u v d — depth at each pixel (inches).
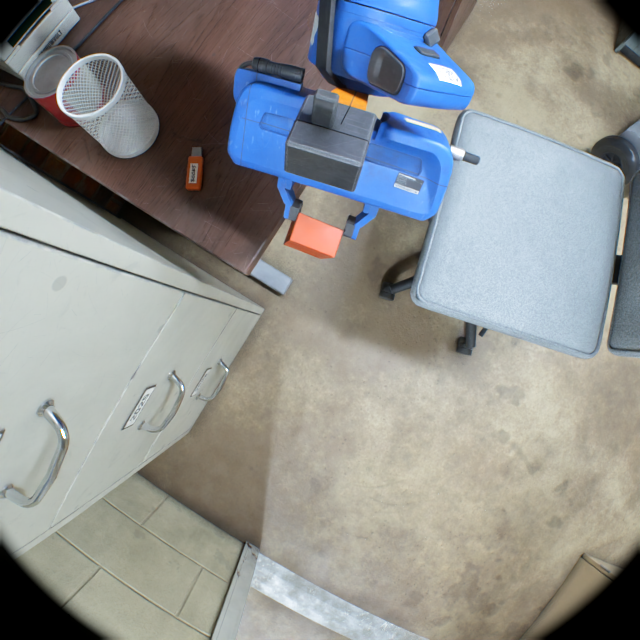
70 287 10.74
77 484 19.04
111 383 16.97
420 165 11.55
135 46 17.95
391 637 40.67
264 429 43.88
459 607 41.41
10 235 7.72
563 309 27.50
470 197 28.30
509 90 49.54
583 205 28.38
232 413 44.05
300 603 41.18
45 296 9.86
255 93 10.92
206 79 17.72
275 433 43.84
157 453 33.98
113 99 13.45
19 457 12.26
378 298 45.86
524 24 51.10
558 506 43.01
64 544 26.44
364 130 7.37
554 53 50.56
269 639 40.70
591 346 27.58
